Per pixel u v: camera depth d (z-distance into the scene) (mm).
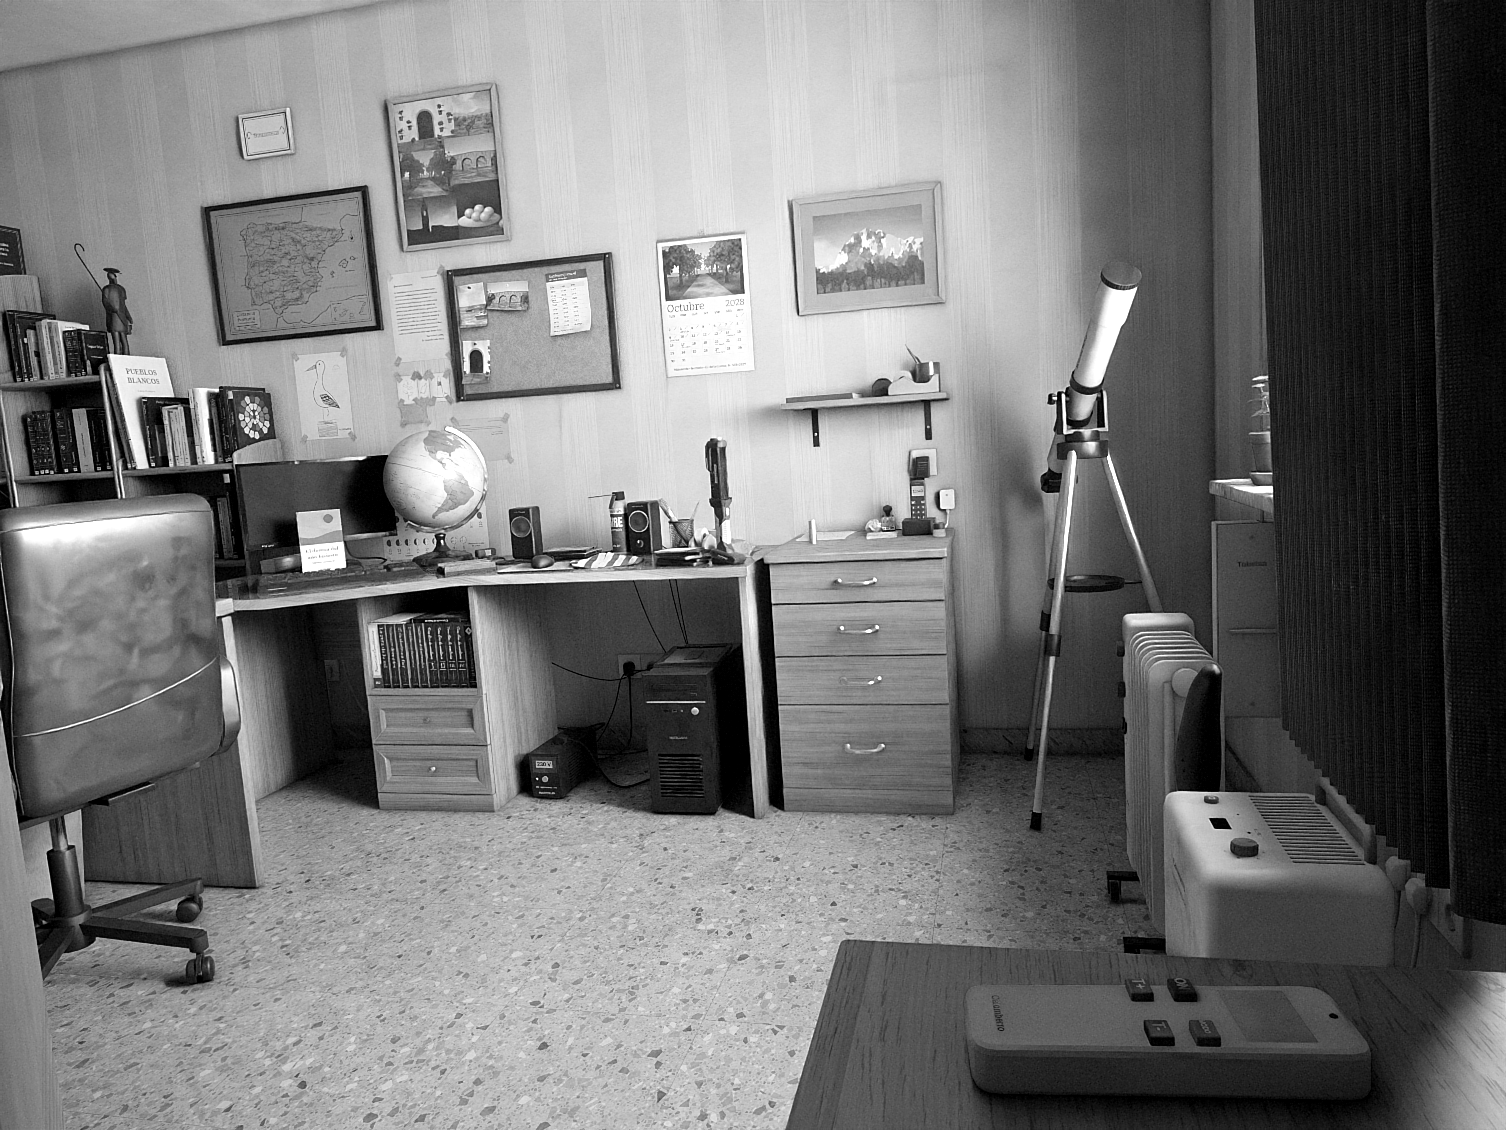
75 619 1883
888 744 2820
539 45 3350
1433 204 613
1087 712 3235
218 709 2201
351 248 3583
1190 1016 385
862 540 3028
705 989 1999
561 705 3646
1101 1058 369
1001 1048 374
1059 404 2770
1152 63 2952
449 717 3057
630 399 3439
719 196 3282
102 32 3545
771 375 3321
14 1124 669
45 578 1829
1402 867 1647
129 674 1991
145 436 3663
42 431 3741
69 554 1859
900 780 2826
